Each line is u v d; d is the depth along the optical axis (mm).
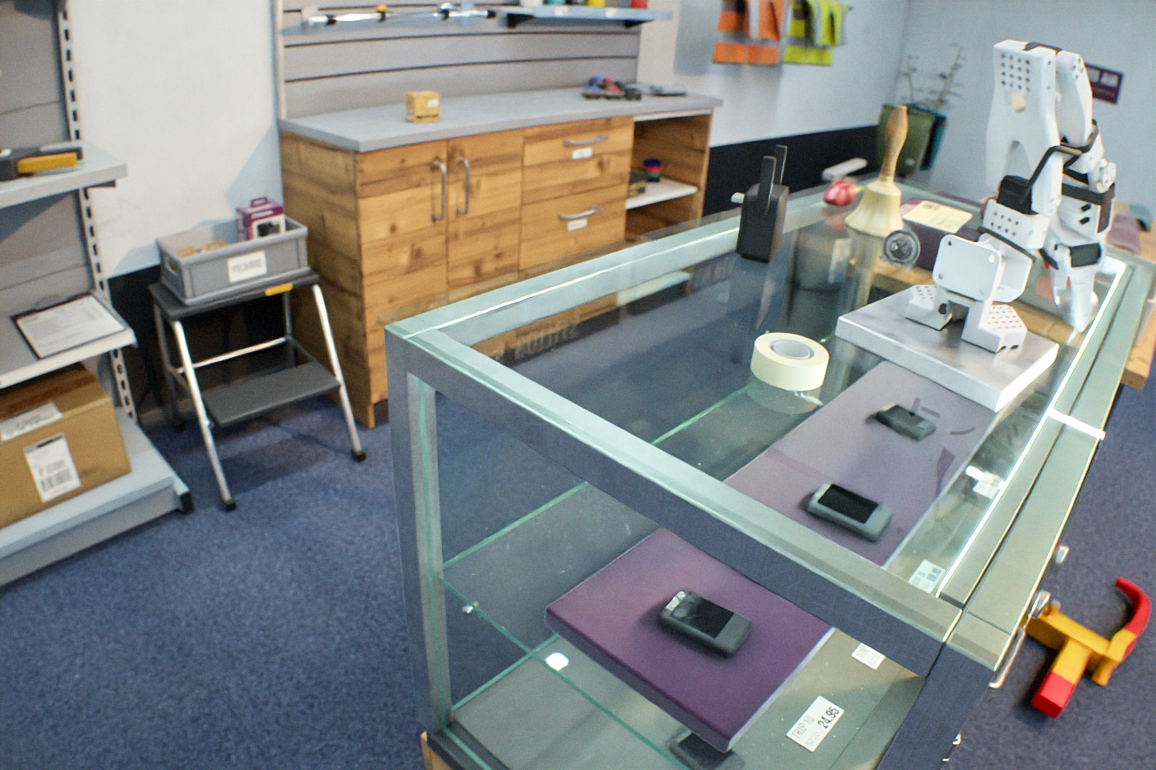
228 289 1835
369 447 2155
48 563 1577
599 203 2573
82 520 1592
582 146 2401
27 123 1517
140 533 1745
